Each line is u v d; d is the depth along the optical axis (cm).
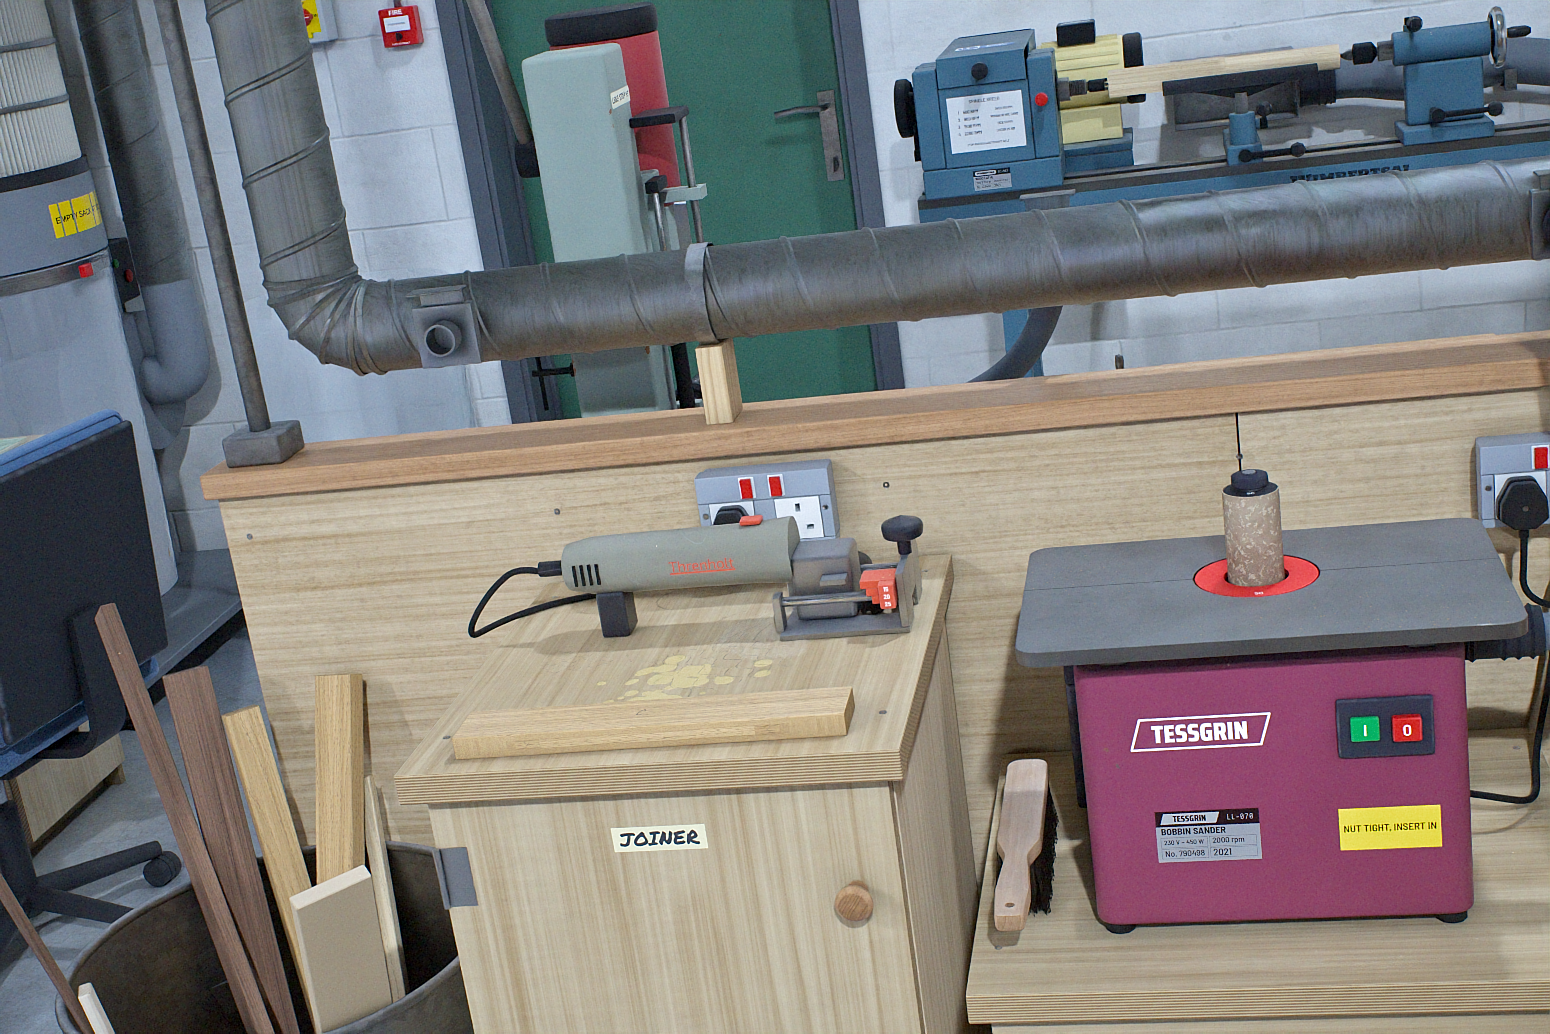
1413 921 178.9
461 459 223.8
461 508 227.0
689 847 179.9
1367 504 209.0
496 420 502.5
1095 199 407.6
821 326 214.4
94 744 320.1
